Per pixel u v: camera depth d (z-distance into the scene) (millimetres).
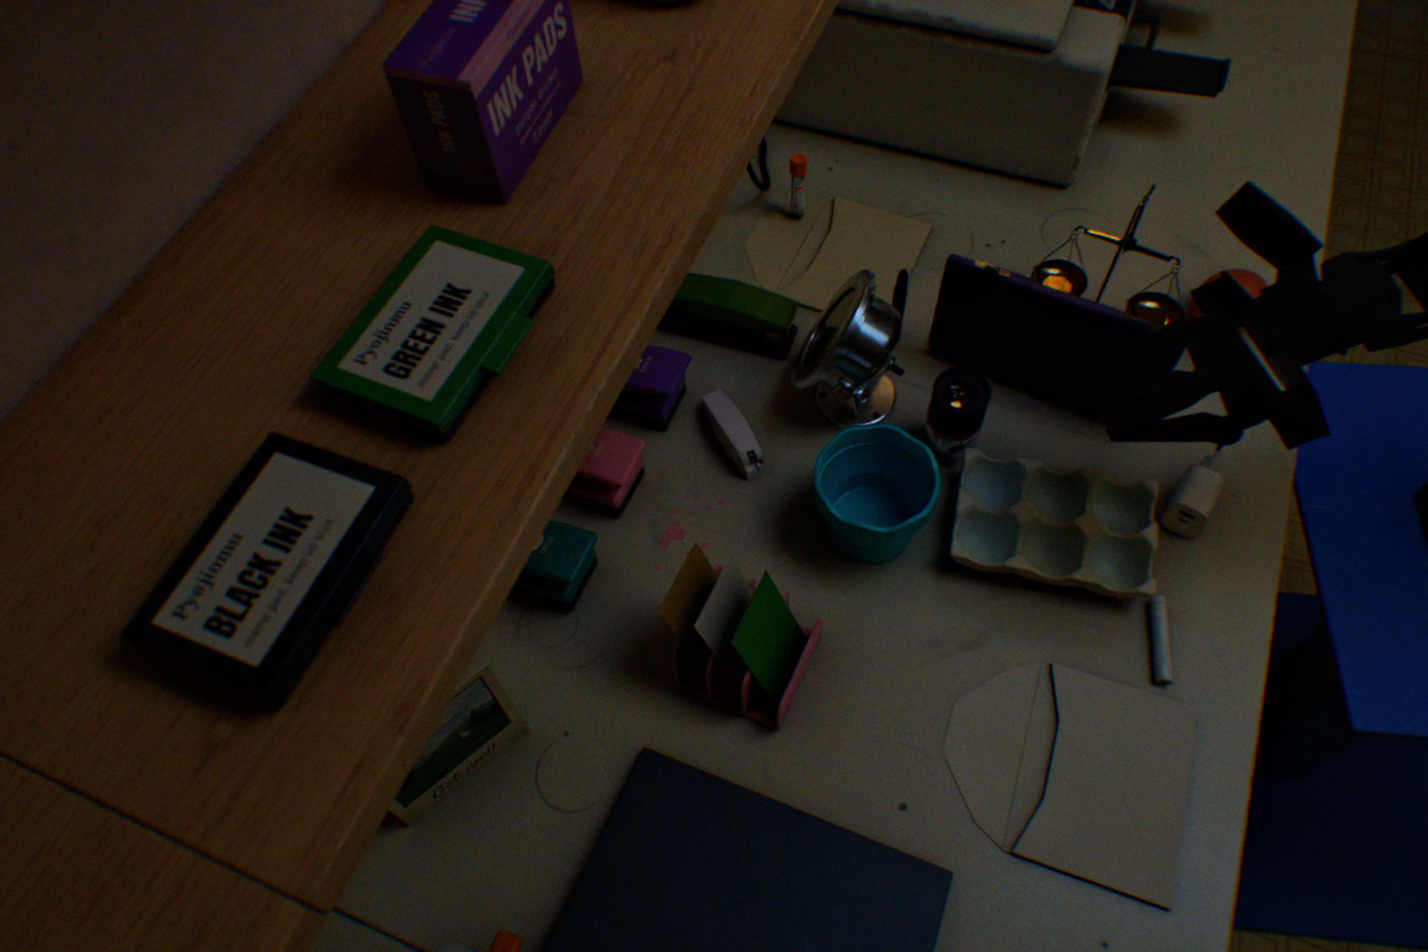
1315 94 1142
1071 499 871
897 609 838
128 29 470
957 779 762
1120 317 827
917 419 937
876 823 749
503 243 507
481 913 731
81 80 456
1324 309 636
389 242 511
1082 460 904
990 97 1024
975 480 887
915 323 998
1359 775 1592
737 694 802
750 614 734
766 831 737
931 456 820
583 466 860
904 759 772
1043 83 989
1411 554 1041
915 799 756
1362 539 1053
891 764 771
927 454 823
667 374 903
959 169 1109
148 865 355
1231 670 795
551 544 819
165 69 494
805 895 709
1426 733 945
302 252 511
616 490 879
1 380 463
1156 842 726
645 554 878
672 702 806
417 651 392
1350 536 1056
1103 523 865
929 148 1103
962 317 914
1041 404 939
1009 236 1052
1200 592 831
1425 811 1559
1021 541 836
